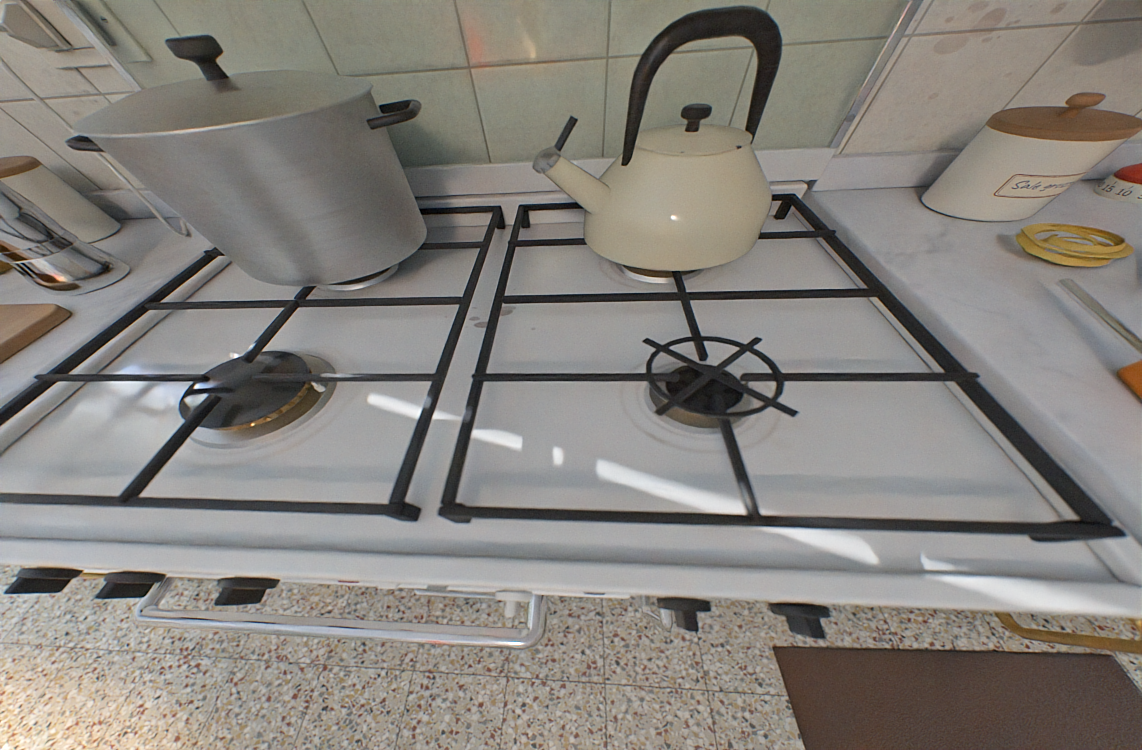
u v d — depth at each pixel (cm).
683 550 23.0
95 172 55.0
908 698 72.2
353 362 36.7
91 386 36.7
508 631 32.5
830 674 75.3
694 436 28.6
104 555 23.8
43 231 40.1
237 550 23.6
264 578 28.6
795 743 69.4
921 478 25.2
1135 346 26.8
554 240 43.2
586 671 78.5
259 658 83.6
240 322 42.6
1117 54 38.6
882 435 27.6
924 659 76.0
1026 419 26.5
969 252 39.1
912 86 41.8
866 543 22.7
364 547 24.4
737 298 35.1
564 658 80.2
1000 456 25.9
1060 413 25.4
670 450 27.9
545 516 21.5
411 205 40.5
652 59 26.4
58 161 53.7
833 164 47.9
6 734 77.4
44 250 40.6
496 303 36.0
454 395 32.9
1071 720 68.8
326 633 33.1
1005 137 37.5
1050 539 21.2
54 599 94.9
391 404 32.7
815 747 68.5
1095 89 41.3
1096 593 19.2
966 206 42.4
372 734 73.9
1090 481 23.1
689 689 75.5
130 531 26.2
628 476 26.6
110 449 31.2
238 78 30.1
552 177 32.1
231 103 26.4
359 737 73.7
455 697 76.9
